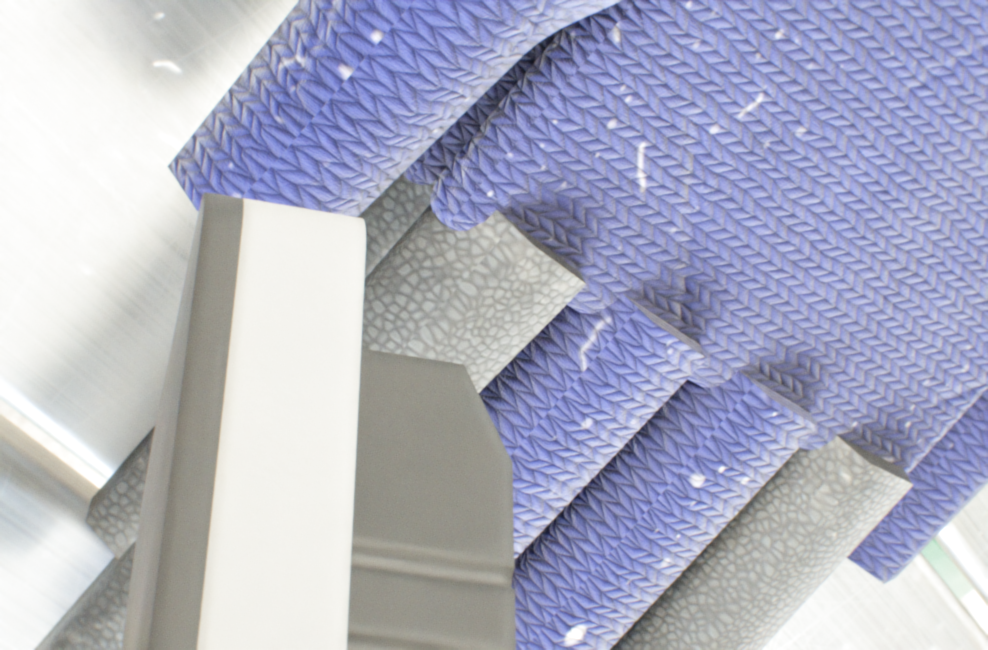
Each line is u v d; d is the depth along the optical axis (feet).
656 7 0.685
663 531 0.810
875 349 0.825
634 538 0.809
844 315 0.806
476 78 0.655
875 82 0.745
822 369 0.818
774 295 0.783
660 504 0.806
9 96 0.678
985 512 1.038
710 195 0.740
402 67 0.638
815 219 0.770
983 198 0.804
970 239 0.814
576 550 0.817
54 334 0.737
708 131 0.723
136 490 0.750
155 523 0.274
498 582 0.274
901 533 0.934
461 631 0.265
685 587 0.868
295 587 0.247
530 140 0.694
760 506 0.856
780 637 1.021
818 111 0.741
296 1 0.706
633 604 0.827
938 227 0.802
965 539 1.044
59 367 0.746
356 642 0.262
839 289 0.797
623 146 0.710
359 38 0.635
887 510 0.862
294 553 0.251
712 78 0.711
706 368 0.790
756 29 0.707
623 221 0.729
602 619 0.824
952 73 0.759
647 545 0.810
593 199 0.717
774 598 0.865
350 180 0.649
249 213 0.289
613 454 0.773
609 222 0.726
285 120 0.641
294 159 0.645
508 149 0.695
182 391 0.264
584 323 0.752
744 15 0.702
